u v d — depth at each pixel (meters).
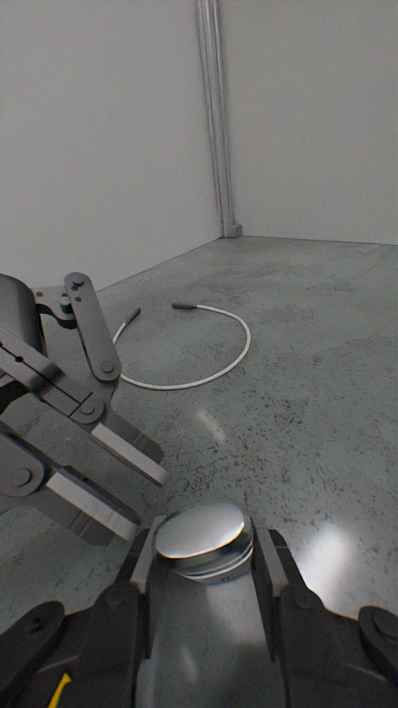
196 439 0.171
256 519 0.098
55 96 0.321
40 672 0.051
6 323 0.089
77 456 0.178
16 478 0.071
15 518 0.151
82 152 0.365
